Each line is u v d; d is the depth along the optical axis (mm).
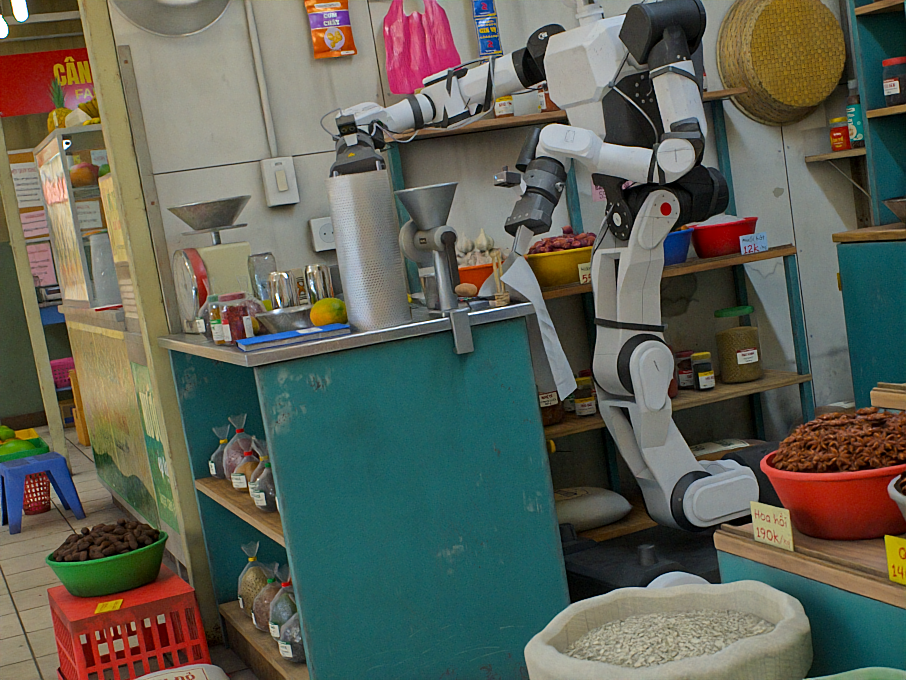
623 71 3063
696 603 1813
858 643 1657
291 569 2792
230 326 2945
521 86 3405
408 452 2856
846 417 1874
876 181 4015
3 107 9143
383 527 2847
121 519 3539
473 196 3939
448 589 2912
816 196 4384
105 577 3416
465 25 3892
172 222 3622
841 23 4372
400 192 2839
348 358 2792
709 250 4015
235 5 3643
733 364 4051
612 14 4064
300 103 3729
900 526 1761
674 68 2963
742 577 1872
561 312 4072
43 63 9219
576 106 3190
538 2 3972
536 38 3358
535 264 3824
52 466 5809
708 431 4295
